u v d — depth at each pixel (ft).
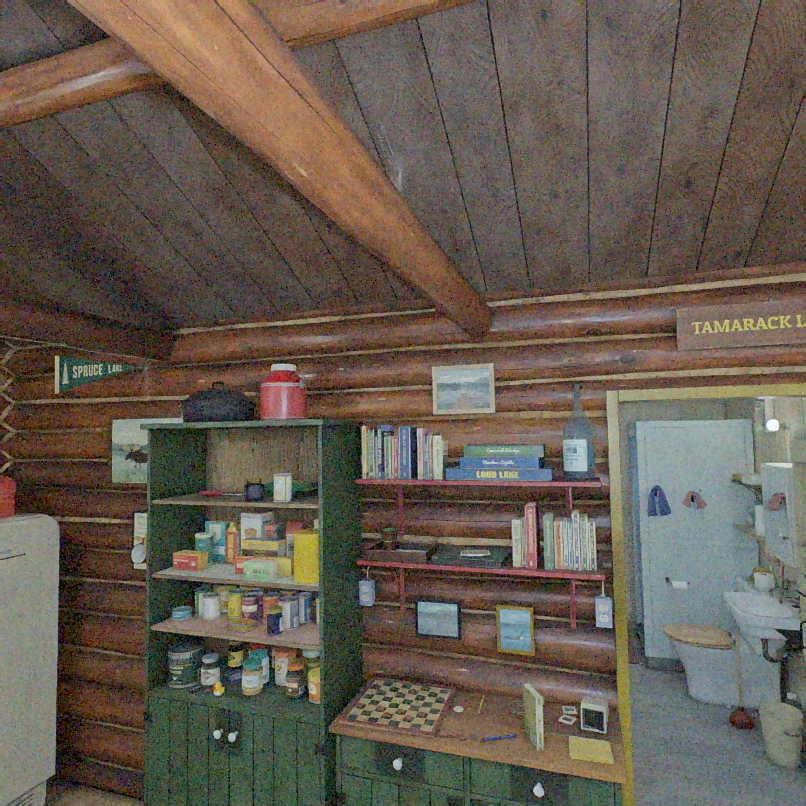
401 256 4.218
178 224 7.203
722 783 9.404
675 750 10.395
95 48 4.868
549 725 6.534
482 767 6.084
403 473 7.260
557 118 5.257
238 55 2.083
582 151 5.542
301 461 8.379
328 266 7.605
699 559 13.700
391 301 8.150
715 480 13.672
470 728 6.496
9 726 8.335
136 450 9.478
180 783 7.365
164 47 1.883
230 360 9.189
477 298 6.557
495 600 7.448
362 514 8.134
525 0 4.391
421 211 6.507
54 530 9.149
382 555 7.217
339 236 7.049
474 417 7.795
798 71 4.625
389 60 4.949
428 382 7.997
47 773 8.887
